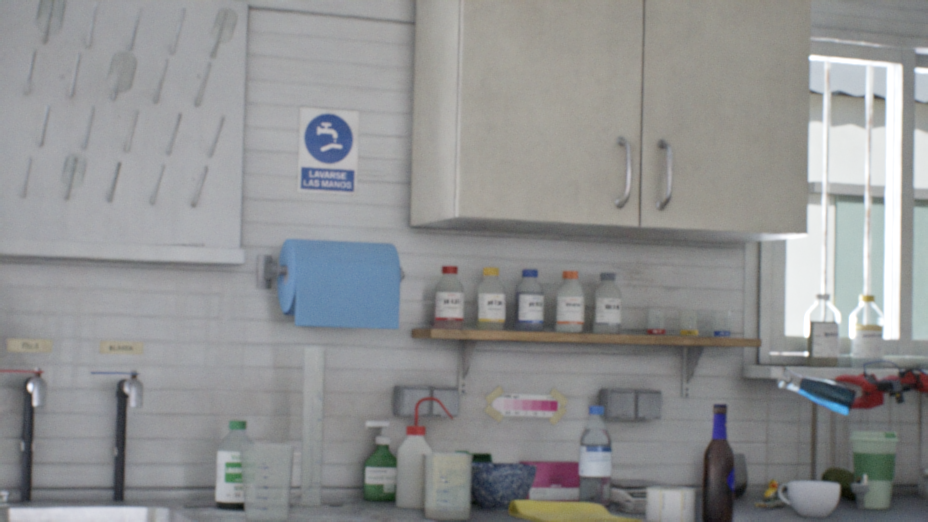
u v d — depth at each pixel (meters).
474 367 3.654
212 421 3.456
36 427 3.337
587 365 3.744
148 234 3.413
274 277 3.413
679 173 3.502
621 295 3.779
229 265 3.481
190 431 3.440
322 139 3.557
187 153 3.446
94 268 3.387
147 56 3.426
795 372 3.773
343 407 3.551
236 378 3.476
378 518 3.158
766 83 3.580
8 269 3.331
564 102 3.420
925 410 4.038
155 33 3.433
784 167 3.587
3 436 3.315
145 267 3.423
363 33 3.598
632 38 3.477
